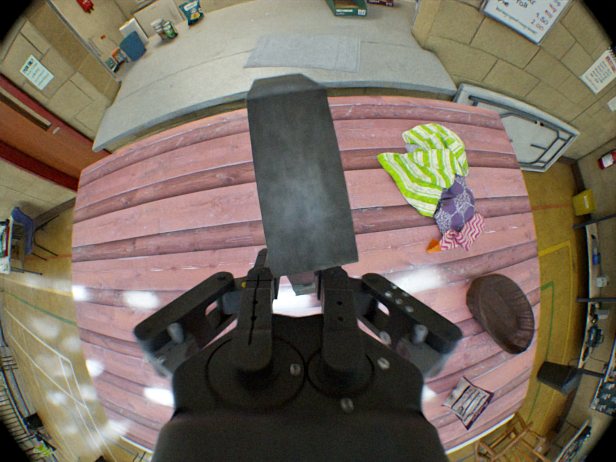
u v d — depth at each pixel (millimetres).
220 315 108
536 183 1467
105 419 1212
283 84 113
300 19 726
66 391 1245
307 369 62
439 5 419
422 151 573
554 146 1077
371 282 107
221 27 750
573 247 1315
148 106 677
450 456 1061
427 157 568
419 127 592
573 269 1273
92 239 609
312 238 97
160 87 693
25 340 1367
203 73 684
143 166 639
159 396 508
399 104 632
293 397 52
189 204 605
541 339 1201
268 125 95
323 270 122
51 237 1625
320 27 707
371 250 563
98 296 571
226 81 666
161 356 65
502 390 451
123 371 522
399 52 667
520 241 540
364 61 658
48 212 1526
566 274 1279
